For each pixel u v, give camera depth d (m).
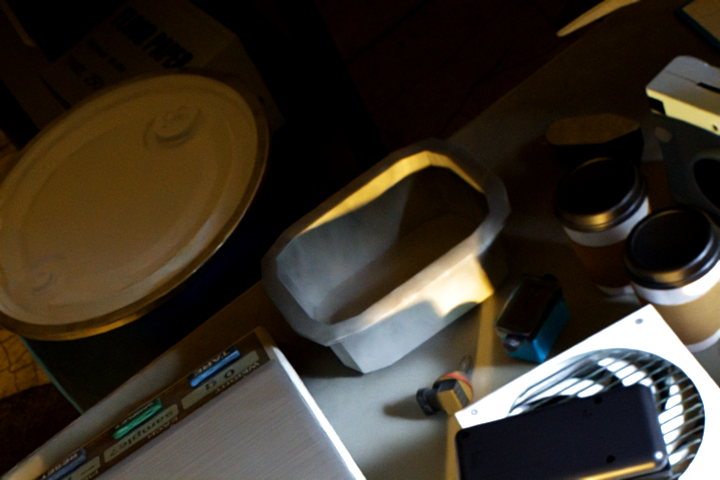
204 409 0.989
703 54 1.069
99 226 1.667
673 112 0.915
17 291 1.690
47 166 1.798
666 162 0.969
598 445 0.796
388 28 2.785
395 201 1.081
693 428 0.877
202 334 1.176
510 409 0.876
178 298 1.566
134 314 1.544
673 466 0.795
